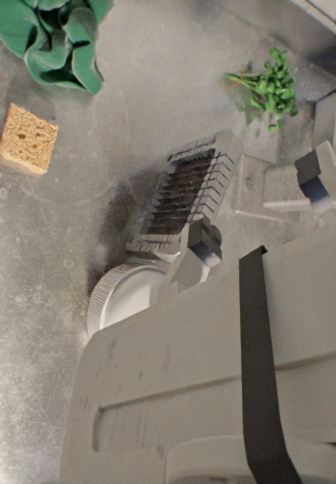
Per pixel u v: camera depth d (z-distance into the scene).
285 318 0.100
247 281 0.114
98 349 0.167
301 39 0.616
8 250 0.400
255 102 0.575
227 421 0.101
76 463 0.137
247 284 0.113
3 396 0.404
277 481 0.070
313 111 0.696
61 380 0.441
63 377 0.442
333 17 0.585
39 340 0.424
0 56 0.387
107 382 0.149
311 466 0.073
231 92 0.575
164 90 0.504
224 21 0.560
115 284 0.387
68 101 0.430
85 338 0.456
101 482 0.121
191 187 0.416
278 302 0.105
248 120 0.599
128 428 0.129
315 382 0.088
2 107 0.390
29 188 0.410
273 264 0.113
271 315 0.104
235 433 0.097
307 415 0.085
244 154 0.579
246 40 0.588
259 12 0.559
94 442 0.137
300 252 0.108
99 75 0.425
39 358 0.425
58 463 0.444
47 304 0.427
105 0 0.409
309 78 0.684
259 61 0.607
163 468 0.105
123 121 0.471
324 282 0.097
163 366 0.128
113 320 0.373
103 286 0.406
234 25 0.572
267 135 0.626
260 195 0.604
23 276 0.410
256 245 0.624
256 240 0.623
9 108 0.392
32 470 0.426
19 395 0.414
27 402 0.419
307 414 0.086
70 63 0.422
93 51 0.393
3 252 0.397
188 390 0.117
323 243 0.103
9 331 0.405
